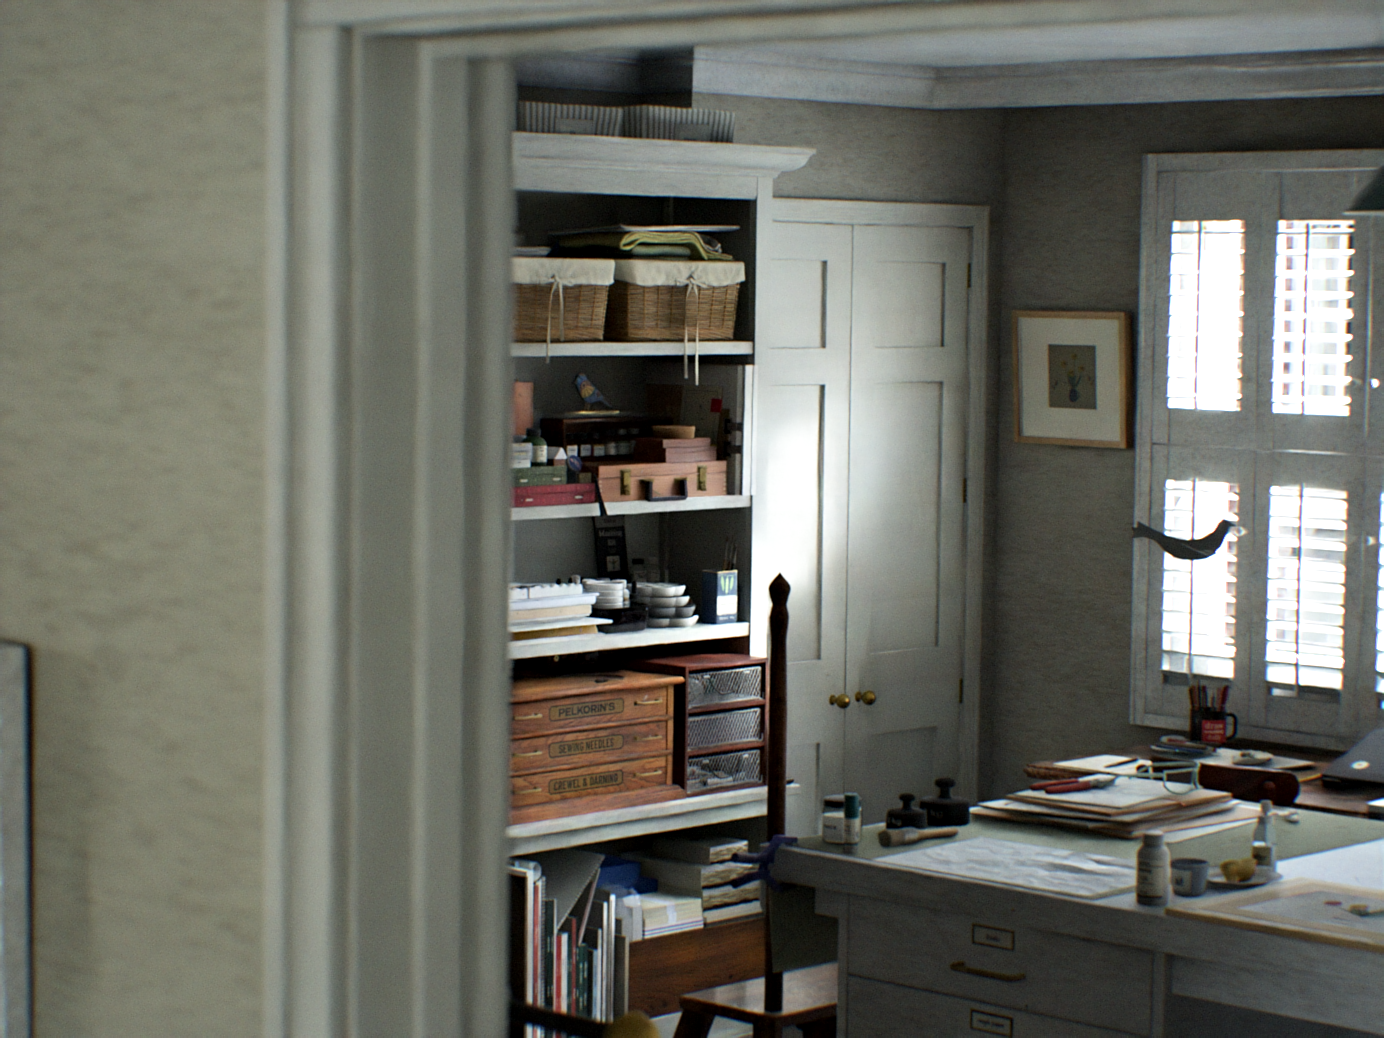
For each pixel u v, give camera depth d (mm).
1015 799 5576
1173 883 4877
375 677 1990
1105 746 8325
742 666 7479
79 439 2170
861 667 8180
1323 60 7333
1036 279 8416
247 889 2064
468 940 2060
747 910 7456
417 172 1990
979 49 7457
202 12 2058
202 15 2058
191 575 2091
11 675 2196
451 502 2011
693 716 7369
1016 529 8497
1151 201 8093
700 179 7292
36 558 2211
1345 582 7752
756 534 7497
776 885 5233
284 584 1991
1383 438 7662
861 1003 5174
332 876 1983
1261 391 7895
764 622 7535
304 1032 2005
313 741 1987
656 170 7176
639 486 7223
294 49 1971
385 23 1935
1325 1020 4591
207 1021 2100
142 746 2136
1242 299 7922
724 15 1772
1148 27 6757
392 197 1977
